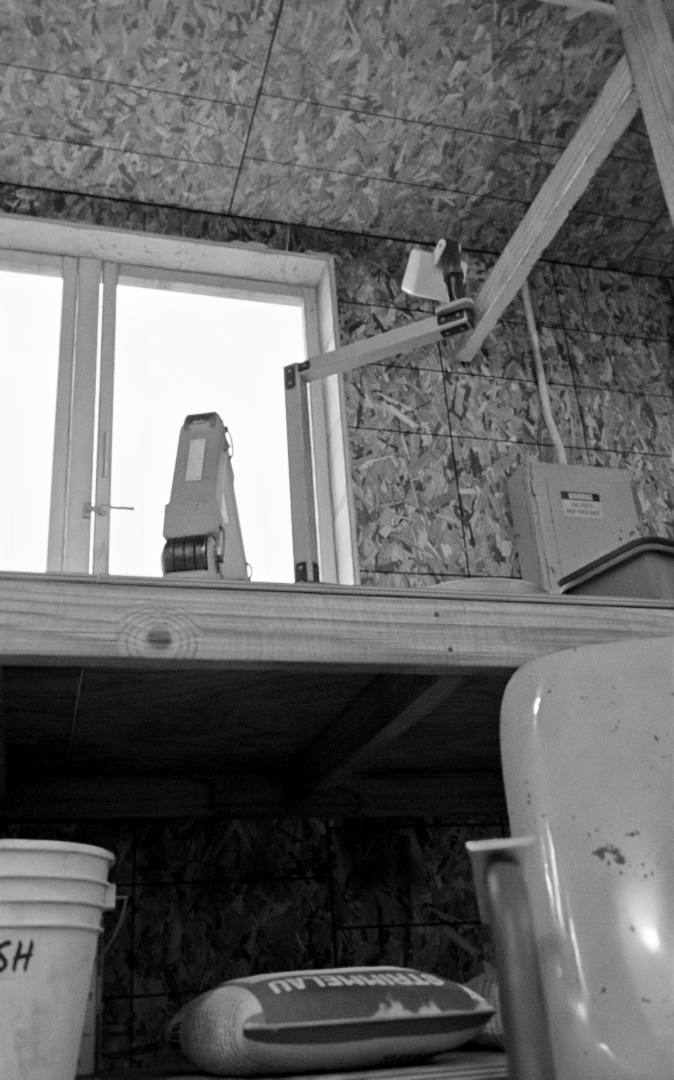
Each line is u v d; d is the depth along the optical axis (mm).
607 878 1006
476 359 2882
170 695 1598
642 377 3025
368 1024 1130
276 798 2097
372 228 2947
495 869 620
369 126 2610
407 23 2347
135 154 2643
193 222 2818
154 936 2020
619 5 2102
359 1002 1145
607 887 1001
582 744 1094
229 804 2066
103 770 2013
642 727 1096
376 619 1263
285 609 1236
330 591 1260
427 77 2486
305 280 2951
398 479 2638
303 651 1219
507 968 552
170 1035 1425
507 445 2781
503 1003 545
